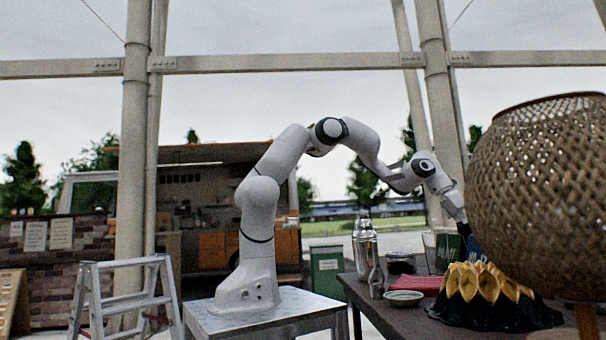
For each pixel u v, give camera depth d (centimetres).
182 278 610.6
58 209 505.9
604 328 54.3
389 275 118.4
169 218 380.2
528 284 40.4
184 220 549.2
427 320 65.1
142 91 314.5
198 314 89.8
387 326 65.8
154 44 328.4
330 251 356.7
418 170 120.1
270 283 94.2
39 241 329.5
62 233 332.7
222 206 586.3
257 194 92.6
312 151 116.1
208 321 82.5
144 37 324.8
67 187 513.2
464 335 55.8
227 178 596.3
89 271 165.4
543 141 37.0
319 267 353.1
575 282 35.4
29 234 330.0
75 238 333.4
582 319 40.6
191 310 94.7
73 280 325.4
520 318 57.9
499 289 60.6
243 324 78.3
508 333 55.3
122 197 290.7
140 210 295.5
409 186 125.0
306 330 84.5
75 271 327.1
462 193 316.4
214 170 597.2
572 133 35.7
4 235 328.0
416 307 74.9
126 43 318.3
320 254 355.7
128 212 288.5
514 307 58.7
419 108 386.9
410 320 65.8
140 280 286.4
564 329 46.6
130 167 296.1
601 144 34.0
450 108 332.6
